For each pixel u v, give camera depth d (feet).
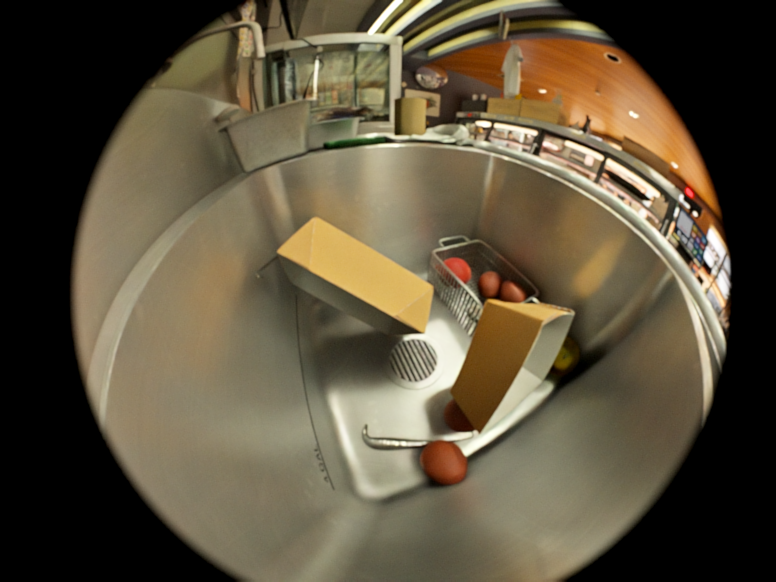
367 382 0.969
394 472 0.638
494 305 0.571
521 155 0.919
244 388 0.298
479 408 0.543
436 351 1.103
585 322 0.788
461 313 1.301
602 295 0.654
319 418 0.684
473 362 0.617
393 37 0.877
